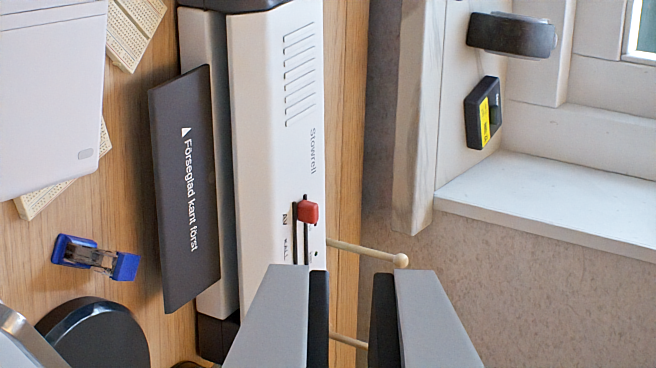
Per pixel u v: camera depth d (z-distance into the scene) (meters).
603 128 1.164
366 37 1.071
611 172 1.174
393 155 1.122
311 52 0.864
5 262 0.738
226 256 0.894
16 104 0.590
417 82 1.038
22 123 0.597
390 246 1.154
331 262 1.104
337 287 1.127
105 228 0.814
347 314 1.155
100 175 0.798
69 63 0.614
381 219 1.151
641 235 1.031
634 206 1.093
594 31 1.171
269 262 0.885
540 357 1.102
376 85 1.109
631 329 1.044
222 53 0.835
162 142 0.798
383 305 0.113
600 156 1.174
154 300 0.880
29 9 0.579
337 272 1.122
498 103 1.153
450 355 0.103
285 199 0.879
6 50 0.574
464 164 1.155
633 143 1.152
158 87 0.783
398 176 1.078
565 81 1.190
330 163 1.063
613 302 1.046
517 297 1.096
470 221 1.098
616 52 1.165
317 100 0.889
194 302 0.925
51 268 0.775
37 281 0.767
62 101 0.618
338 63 1.038
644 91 1.162
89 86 0.632
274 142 0.850
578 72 1.192
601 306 1.053
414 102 1.046
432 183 1.100
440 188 1.123
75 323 0.777
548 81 1.180
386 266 1.164
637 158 1.154
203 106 0.829
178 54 0.842
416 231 1.093
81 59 0.621
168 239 0.827
